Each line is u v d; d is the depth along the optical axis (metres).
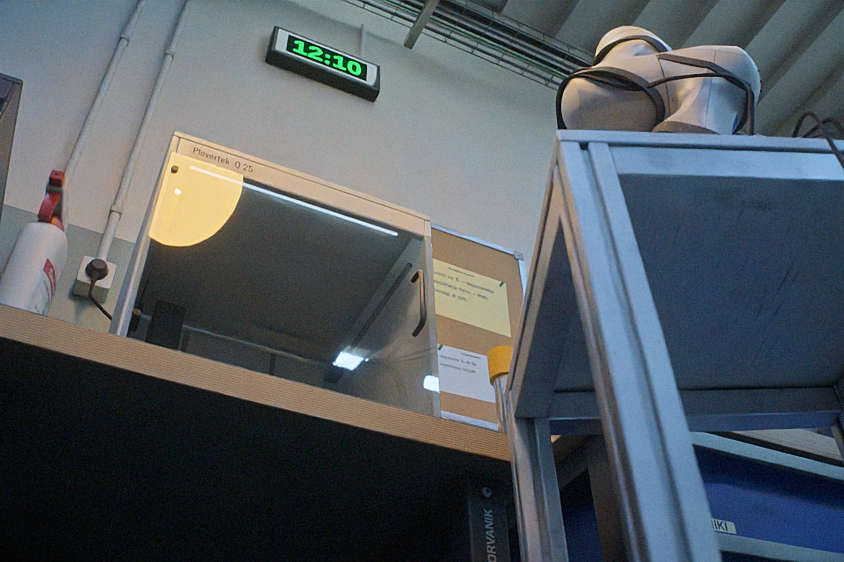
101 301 1.554
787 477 1.111
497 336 1.999
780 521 1.045
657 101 0.986
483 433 0.938
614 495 0.956
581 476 1.045
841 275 0.794
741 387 0.934
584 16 3.207
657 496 0.448
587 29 3.251
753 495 1.052
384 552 1.103
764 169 0.652
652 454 0.466
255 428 0.859
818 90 3.555
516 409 0.879
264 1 2.492
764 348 0.879
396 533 1.059
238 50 2.269
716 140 0.671
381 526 1.042
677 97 0.992
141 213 1.739
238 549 1.085
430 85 2.621
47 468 0.915
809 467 1.092
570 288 0.735
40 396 0.807
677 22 3.300
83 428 0.853
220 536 1.054
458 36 2.930
